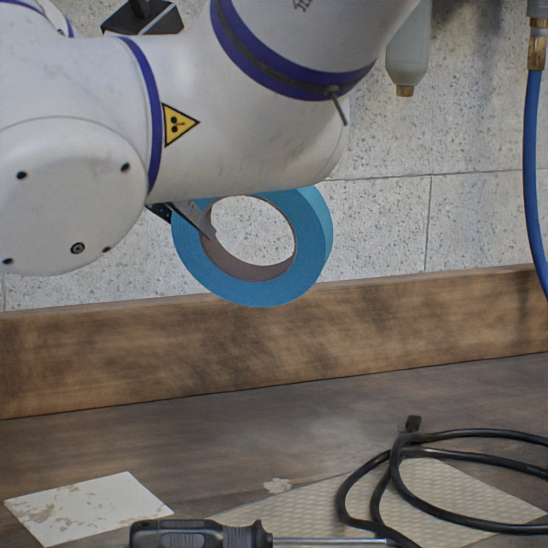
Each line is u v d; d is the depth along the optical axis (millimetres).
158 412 1207
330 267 1314
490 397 1275
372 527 948
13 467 1080
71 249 687
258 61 684
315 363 1293
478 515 1021
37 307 1198
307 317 1274
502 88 1337
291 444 1147
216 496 1042
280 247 1284
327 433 1174
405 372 1335
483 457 1118
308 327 1277
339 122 772
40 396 1182
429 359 1349
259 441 1151
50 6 809
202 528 922
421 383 1306
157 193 739
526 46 1334
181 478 1072
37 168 638
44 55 691
